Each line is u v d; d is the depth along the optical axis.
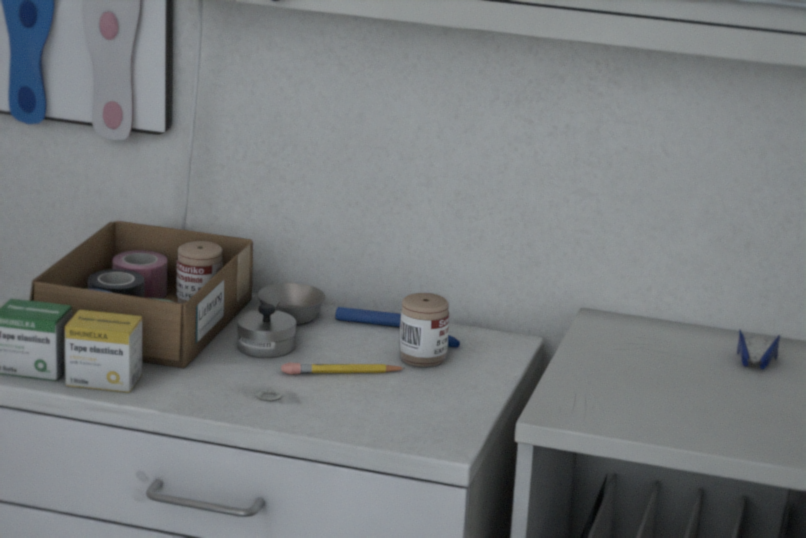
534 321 2.481
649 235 2.398
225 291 2.410
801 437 2.110
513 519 2.176
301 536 2.182
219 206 2.554
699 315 2.415
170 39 2.480
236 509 2.152
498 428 2.222
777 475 2.041
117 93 2.512
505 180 2.428
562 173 2.403
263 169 2.518
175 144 2.542
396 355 2.372
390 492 2.131
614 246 2.416
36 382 2.240
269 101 2.483
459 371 2.335
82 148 2.583
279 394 2.237
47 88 2.549
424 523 2.132
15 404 2.230
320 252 2.534
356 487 2.141
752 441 2.094
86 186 2.601
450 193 2.455
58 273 2.378
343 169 2.486
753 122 2.314
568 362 2.277
